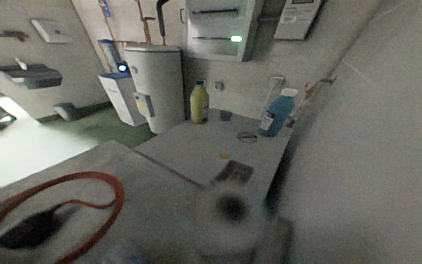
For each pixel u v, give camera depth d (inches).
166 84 51.25
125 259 8.61
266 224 4.23
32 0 59.16
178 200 13.33
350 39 30.86
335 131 12.09
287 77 41.59
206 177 17.77
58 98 80.84
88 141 67.89
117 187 13.99
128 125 81.86
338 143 10.30
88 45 79.82
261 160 20.76
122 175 15.52
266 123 24.20
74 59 78.11
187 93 66.91
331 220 6.51
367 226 4.80
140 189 14.15
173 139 24.35
